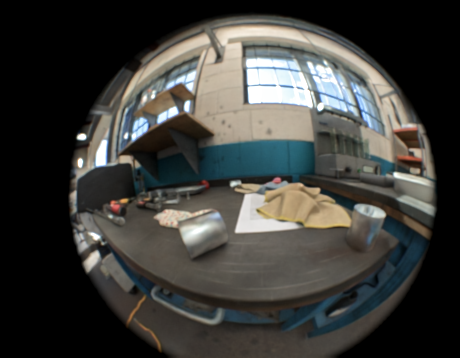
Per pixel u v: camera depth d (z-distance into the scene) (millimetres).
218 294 57
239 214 215
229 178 616
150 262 71
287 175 599
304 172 636
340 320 100
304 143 590
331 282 54
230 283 69
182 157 638
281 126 571
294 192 181
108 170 283
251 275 77
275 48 375
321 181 373
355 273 50
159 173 671
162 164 653
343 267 63
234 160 637
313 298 54
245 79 533
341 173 321
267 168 641
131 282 287
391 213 85
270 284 67
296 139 587
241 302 54
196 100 527
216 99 532
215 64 418
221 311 84
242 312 335
